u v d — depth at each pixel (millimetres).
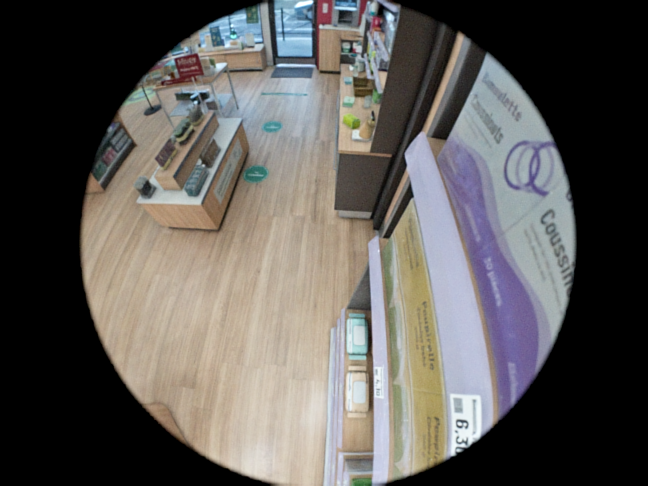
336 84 4189
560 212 97
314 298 1990
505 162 141
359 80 2230
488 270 157
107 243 2177
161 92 4087
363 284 787
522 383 108
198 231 2305
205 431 1405
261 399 1564
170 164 1845
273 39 4167
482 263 165
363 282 769
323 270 2133
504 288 139
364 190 2075
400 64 1122
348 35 3704
